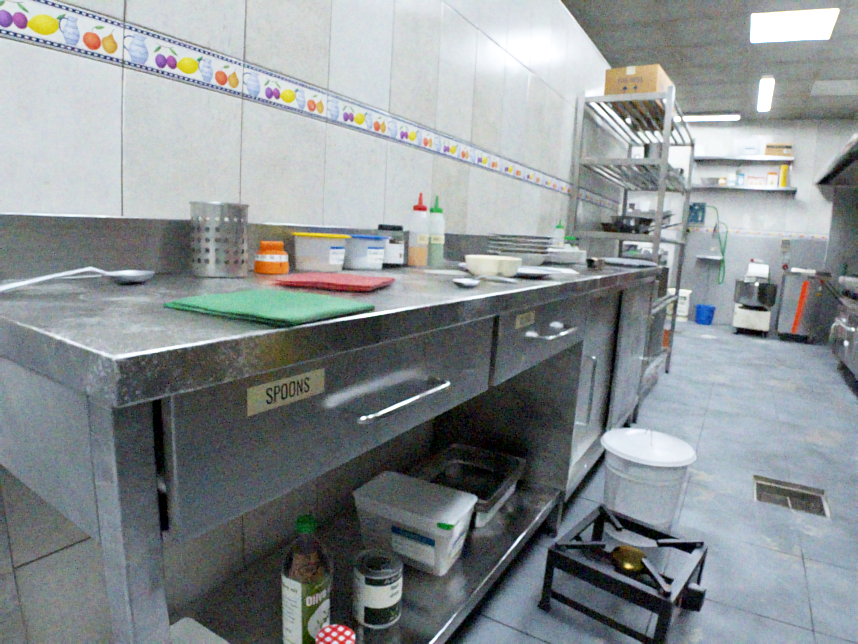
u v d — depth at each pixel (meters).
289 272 1.089
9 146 0.715
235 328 0.478
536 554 1.632
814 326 5.711
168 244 0.934
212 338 0.431
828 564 1.578
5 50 0.687
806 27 3.655
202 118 0.983
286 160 1.179
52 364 0.414
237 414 0.496
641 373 2.752
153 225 0.904
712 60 4.608
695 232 7.071
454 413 1.850
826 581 1.489
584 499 2.004
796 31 3.751
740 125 6.619
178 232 0.948
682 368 4.288
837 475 2.265
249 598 1.088
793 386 3.851
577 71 2.839
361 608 1.034
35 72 0.727
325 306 0.580
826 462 2.414
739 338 5.936
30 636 0.811
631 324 2.296
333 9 1.231
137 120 0.876
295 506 1.356
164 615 0.471
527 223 2.475
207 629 0.961
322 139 1.266
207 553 1.126
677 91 5.677
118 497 0.422
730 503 1.996
